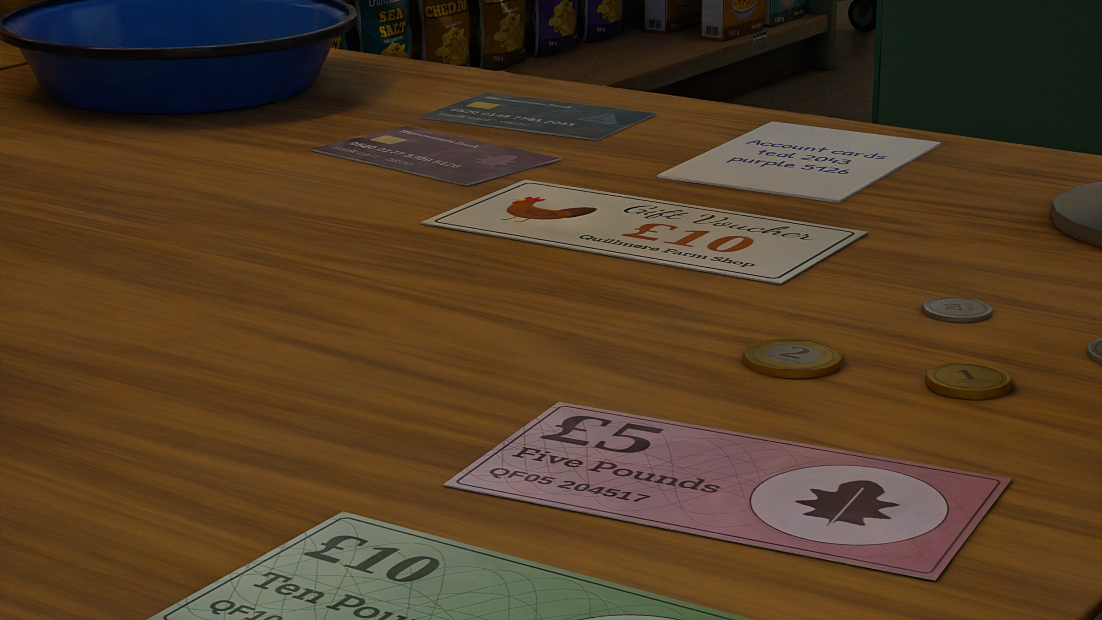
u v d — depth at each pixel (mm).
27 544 499
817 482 533
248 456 551
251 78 925
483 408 585
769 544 497
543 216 767
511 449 554
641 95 963
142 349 631
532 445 557
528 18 4937
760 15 5197
